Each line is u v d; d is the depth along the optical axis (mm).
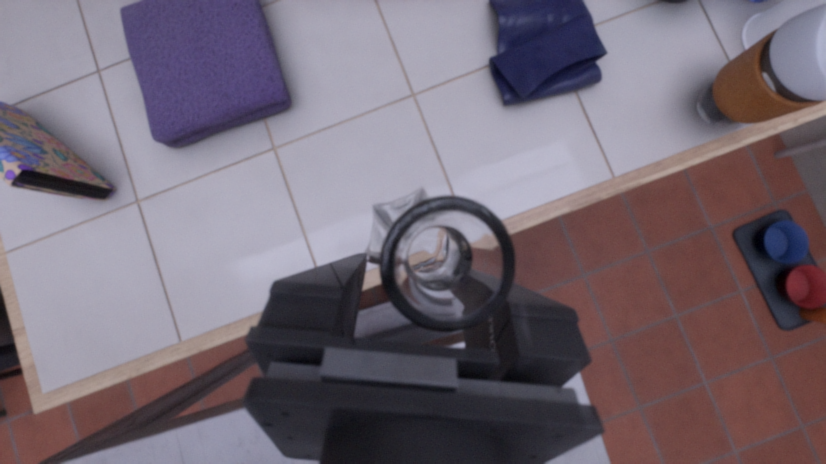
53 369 400
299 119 412
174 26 385
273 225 403
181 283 402
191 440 366
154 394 1151
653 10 404
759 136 389
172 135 381
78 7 438
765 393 1069
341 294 110
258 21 385
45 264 411
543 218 392
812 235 1102
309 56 418
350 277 129
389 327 988
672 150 390
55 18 437
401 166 402
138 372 398
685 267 1111
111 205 414
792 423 1059
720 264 1107
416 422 85
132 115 422
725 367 1081
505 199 394
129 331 400
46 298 408
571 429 85
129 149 418
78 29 435
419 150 403
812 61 271
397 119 407
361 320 993
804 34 273
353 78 413
